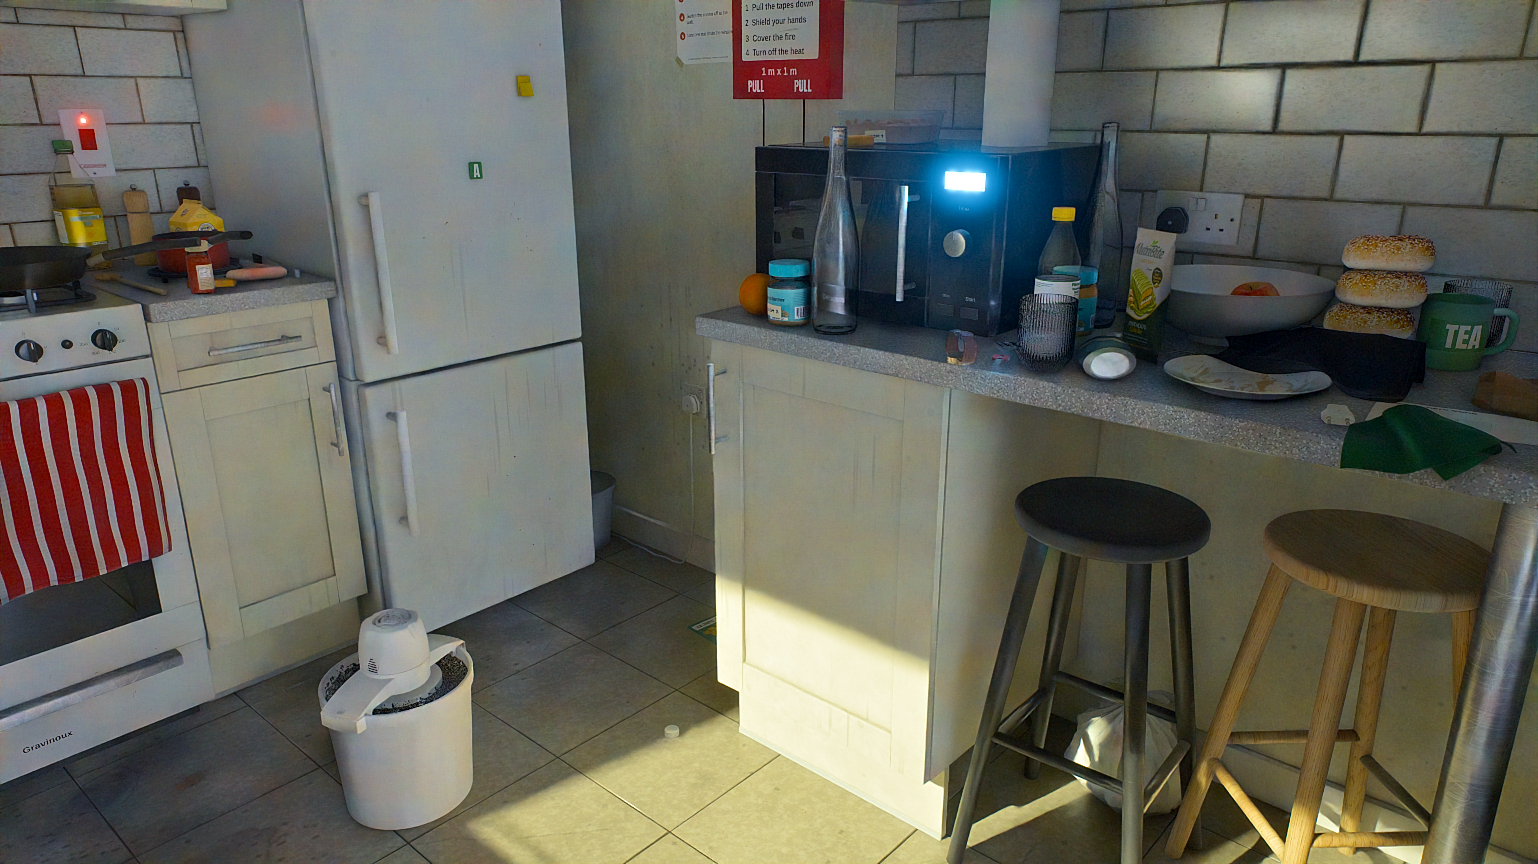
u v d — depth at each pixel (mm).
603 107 2789
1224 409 1299
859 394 1678
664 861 1835
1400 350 1357
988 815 1945
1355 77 1617
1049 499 1683
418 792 1903
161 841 1903
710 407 1862
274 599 2321
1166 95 1807
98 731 2092
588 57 2782
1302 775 1488
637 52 2654
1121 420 1365
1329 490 1785
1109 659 2149
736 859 1838
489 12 2304
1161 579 2029
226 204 2528
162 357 2048
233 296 2083
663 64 2602
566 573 2816
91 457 1911
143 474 1976
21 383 1864
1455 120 1548
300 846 1883
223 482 2192
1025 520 1613
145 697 2144
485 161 2371
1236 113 1740
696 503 2920
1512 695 1215
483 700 2319
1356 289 1419
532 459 2647
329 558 2405
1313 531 1560
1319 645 1859
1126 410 1357
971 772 1769
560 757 2120
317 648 2494
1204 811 1958
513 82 2383
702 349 2753
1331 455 1204
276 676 2425
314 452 2325
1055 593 1844
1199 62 1760
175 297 2039
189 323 2071
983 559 1778
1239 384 1385
